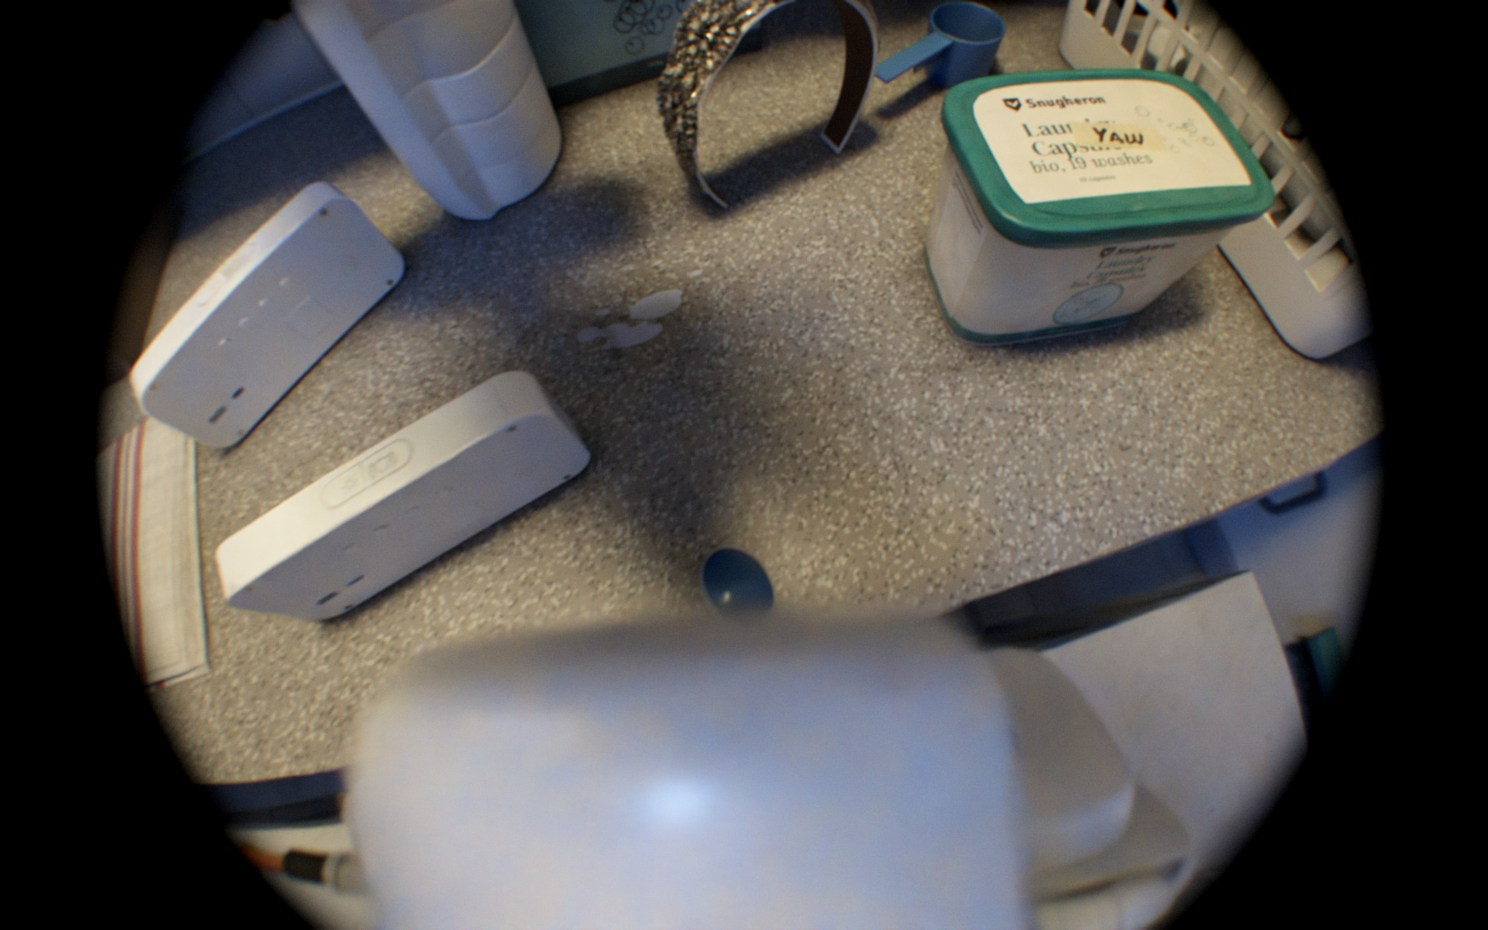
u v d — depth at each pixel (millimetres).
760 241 386
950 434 328
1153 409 326
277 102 482
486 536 322
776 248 383
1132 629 354
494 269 392
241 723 288
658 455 334
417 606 310
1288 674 332
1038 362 342
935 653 52
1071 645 354
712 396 346
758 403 343
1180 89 268
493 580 313
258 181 453
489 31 309
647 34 417
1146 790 122
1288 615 934
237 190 453
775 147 418
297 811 523
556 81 427
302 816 527
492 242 401
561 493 329
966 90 268
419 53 288
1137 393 331
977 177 247
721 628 56
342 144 459
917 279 367
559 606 306
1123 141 251
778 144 419
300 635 306
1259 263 333
